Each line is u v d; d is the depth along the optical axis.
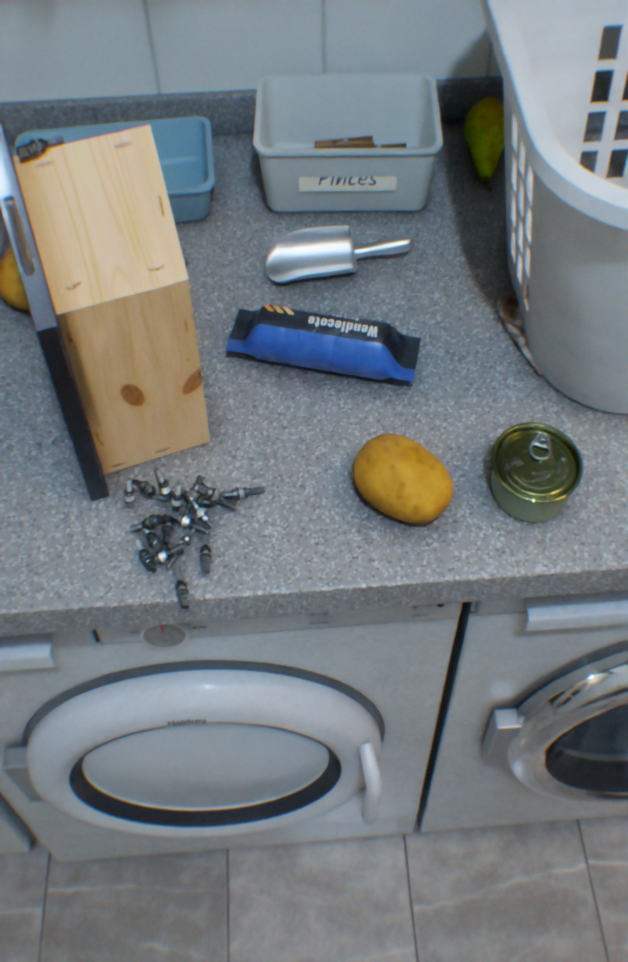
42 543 0.800
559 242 0.738
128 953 1.436
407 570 0.783
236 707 0.981
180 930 1.454
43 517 0.816
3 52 1.042
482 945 1.440
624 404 0.861
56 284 0.687
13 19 1.015
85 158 0.684
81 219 0.687
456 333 0.939
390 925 1.457
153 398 0.792
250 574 0.782
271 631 0.948
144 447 0.833
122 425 0.802
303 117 1.086
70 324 0.700
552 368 0.874
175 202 1.009
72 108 1.090
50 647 0.892
